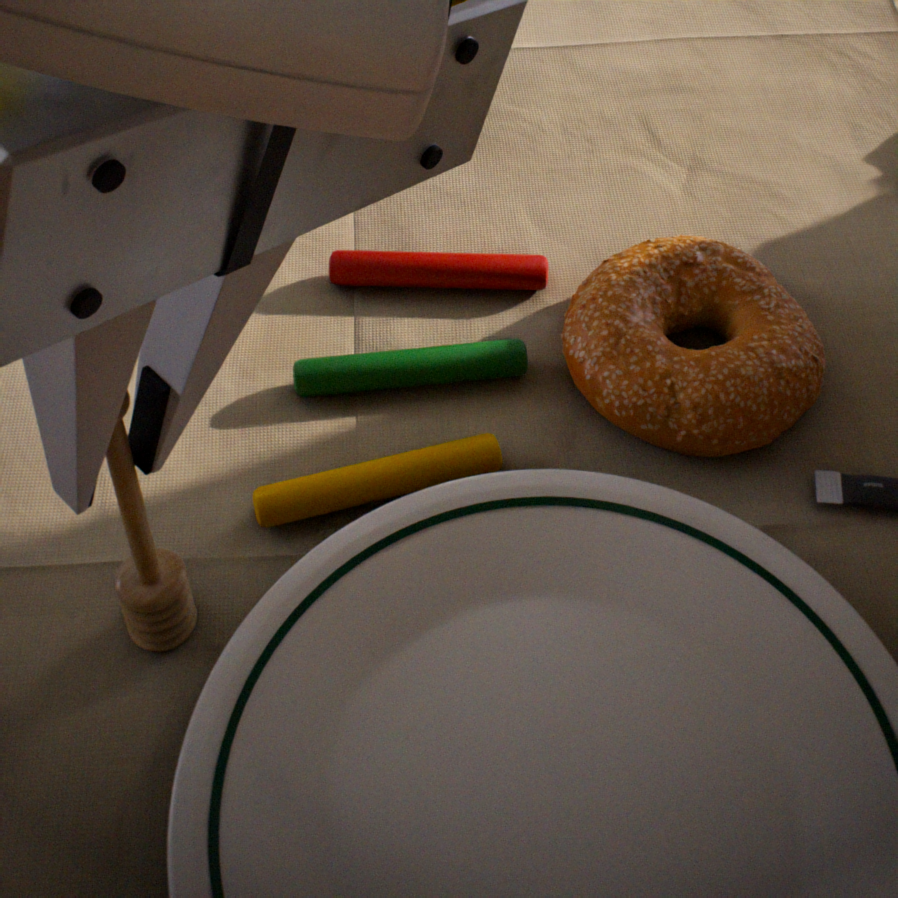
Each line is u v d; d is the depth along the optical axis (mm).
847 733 375
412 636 400
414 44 195
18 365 491
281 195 285
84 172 233
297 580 401
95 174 235
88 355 300
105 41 187
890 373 490
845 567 435
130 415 475
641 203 551
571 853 358
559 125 585
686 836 361
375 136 203
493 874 354
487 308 511
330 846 358
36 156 222
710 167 567
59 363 306
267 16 189
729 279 491
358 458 463
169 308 341
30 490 453
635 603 408
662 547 415
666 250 496
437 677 392
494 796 368
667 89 602
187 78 191
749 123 587
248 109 196
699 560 411
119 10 185
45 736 394
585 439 469
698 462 463
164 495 452
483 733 380
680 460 463
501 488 424
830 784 368
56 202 232
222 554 437
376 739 379
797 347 467
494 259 511
